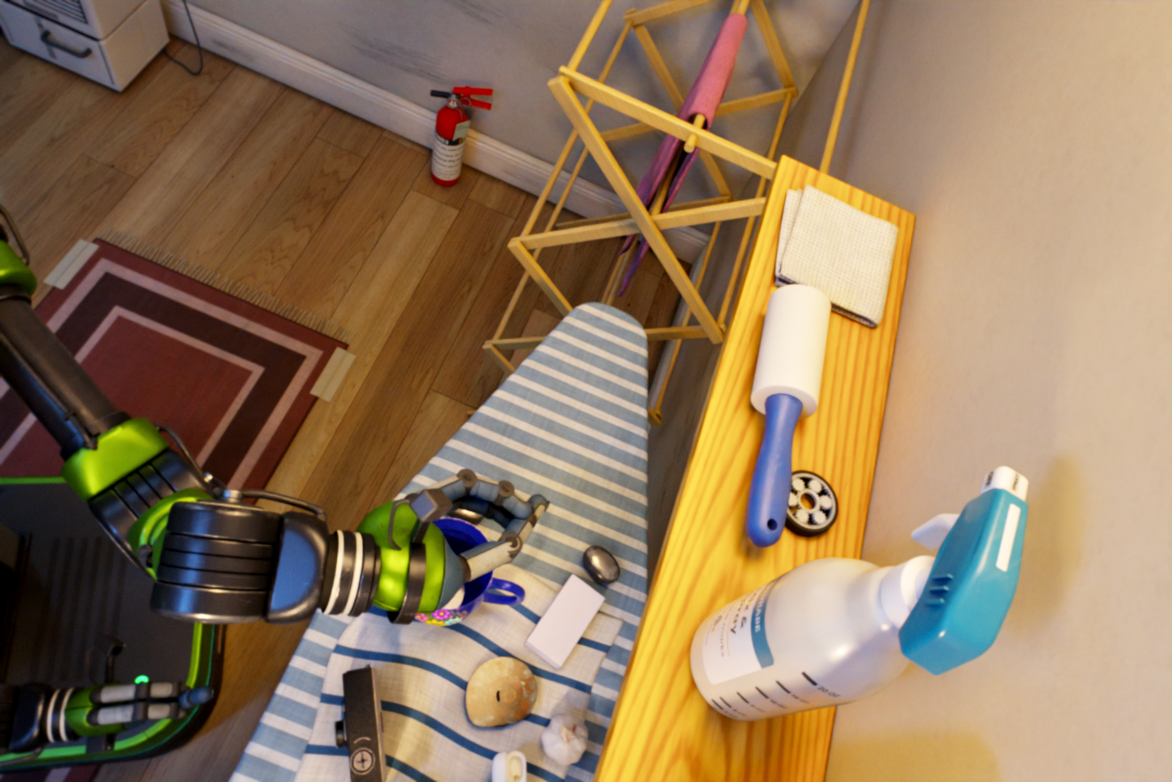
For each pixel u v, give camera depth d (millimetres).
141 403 1788
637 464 1047
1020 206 600
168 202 2028
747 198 1945
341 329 1988
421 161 2280
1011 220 605
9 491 1410
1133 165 484
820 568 424
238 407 1837
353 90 2218
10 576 1331
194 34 2091
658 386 2029
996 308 573
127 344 1838
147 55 2157
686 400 1625
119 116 2102
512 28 1898
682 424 1560
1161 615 336
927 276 713
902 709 485
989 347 560
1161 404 384
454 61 2036
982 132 726
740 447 631
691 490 604
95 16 1917
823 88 1570
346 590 548
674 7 1609
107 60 2025
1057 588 401
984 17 845
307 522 550
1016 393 505
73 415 784
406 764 831
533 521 669
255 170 2132
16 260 809
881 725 500
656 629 551
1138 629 344
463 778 838
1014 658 410
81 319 1837
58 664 1316
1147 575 351
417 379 1983
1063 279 507
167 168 2070
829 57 1646
